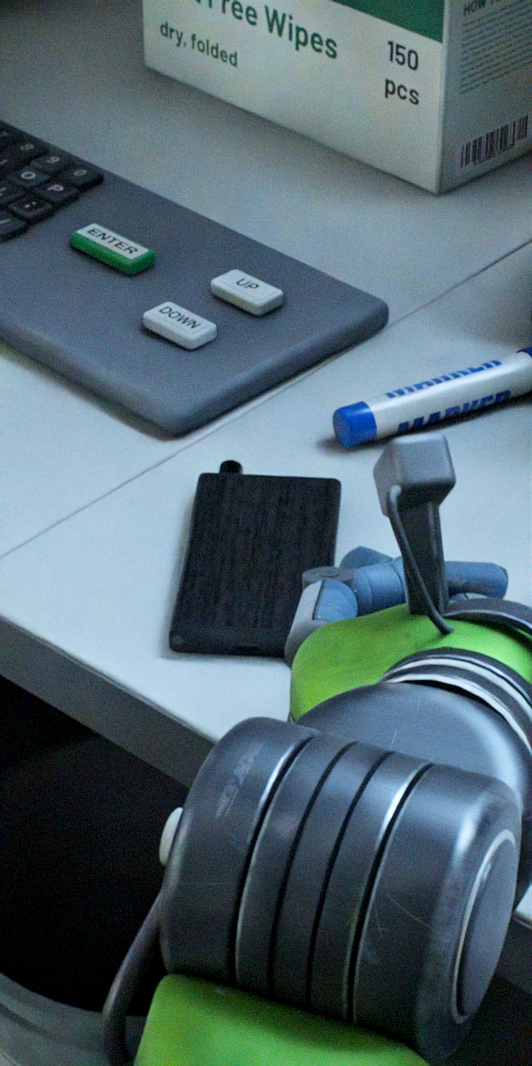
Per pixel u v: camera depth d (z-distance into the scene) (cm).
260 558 86.0
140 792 155.5
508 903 58.6
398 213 110.8
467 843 55.3
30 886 154.2
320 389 97.8
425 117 110.6
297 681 69.8
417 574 67.2
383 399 94.0
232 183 113.3
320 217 110.5
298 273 103.1
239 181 113.5
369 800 56.3
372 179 113.7
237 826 56.4
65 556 88.0
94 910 158.8
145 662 82.7
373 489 91.7
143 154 115.8
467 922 55.7
